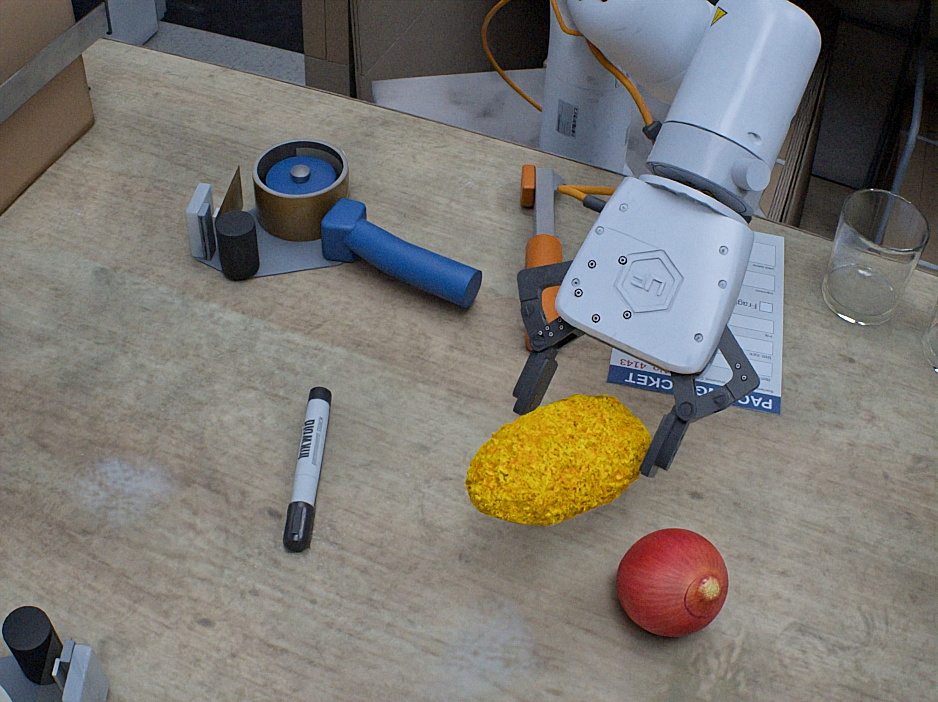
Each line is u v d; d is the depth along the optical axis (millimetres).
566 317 679
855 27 2127
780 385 876
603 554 762
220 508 773
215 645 698
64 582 721
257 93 1126
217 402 840
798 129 1752
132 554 742
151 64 1161
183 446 809
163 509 770
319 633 709
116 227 975
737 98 655
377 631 713
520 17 2059
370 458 811
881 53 2139
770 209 1643
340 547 757
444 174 1043
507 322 913
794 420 852
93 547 743
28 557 733
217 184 1021
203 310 907
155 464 797
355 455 812
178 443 811
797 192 1691
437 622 720
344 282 937
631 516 785
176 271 938
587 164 1064
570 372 878
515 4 2011
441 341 895
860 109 2246
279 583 734
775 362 893
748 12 660
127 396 840
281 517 771
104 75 1146
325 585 735
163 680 677
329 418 835
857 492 805
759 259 979
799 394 871
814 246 998
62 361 861
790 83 661
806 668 701
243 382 856
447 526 773
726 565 758
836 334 920
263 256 952
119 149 1054
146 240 964
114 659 684
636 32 683
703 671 700
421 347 889
